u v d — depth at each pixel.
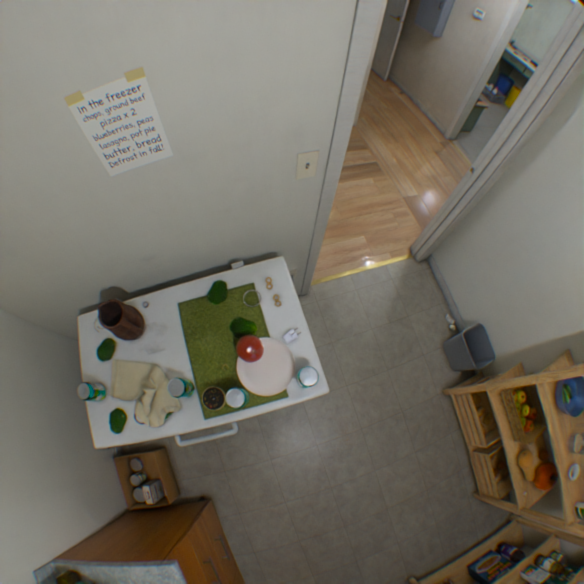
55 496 0.833
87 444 1.248
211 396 0.901
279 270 1.121
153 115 0.524
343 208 2.278
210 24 0.376
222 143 0.673
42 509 0.719
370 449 1.637
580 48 0.439
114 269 1.010
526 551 1.145
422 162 2.551
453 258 1.818
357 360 1.845
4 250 0.651
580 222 0.820
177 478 1.527
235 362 0.986
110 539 0.873
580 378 0.874
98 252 0.882
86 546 0.775
